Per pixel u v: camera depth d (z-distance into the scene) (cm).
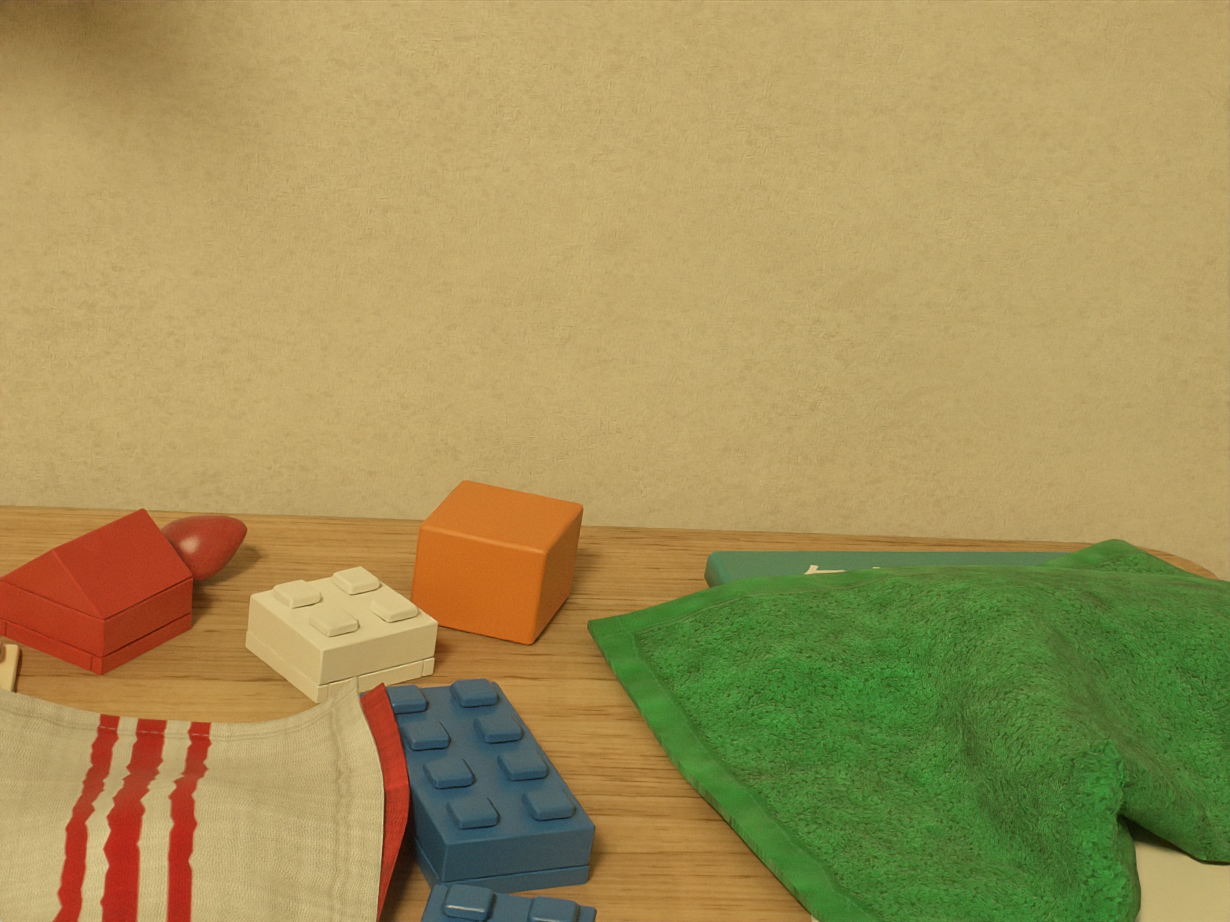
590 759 70.4
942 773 69.5
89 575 71.2
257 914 58.5
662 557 82.8
